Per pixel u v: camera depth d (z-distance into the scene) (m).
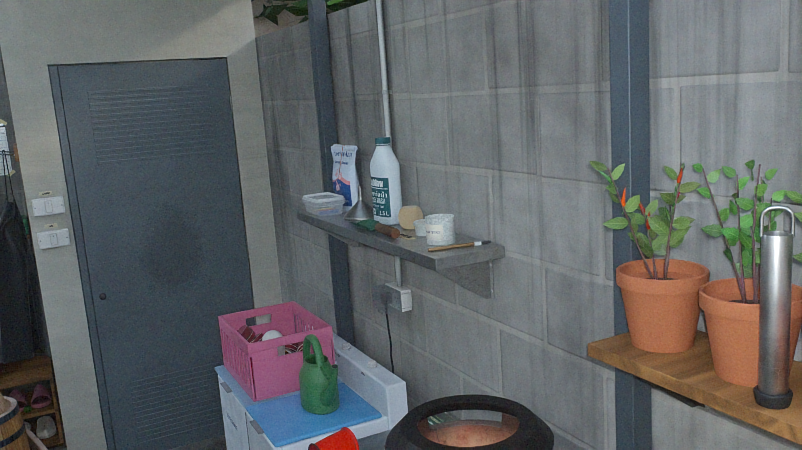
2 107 4.093
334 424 2.248
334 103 2.697
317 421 2.276
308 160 3.033
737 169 1.212
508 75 1.731
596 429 1.633
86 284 3.242
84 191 3.188
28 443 3.559
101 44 3.141
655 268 1.270
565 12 1.525
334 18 2.584
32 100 3.050
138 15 3.192
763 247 0.981
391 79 2.266
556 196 1.639
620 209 1.381
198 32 3.316
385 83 2.274
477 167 1.907
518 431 1.531
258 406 2.418
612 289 1.521
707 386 1.093
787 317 0.983
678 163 1.319
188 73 3.320
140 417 3.423
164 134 3.304
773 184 1.157
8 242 3.514
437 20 1.977
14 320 3.568
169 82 3.288
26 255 3.581
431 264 1.782
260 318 3.631
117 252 3.283
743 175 1.203
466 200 1.979
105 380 3.334
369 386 2.419
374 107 2.402
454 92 1.953
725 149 1.227
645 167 1.360
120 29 3.167
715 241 1.272
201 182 3.411
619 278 1.252
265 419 2.316
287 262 3.497
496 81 1.777
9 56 2.992
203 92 3.357
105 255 3.262
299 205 3.218
